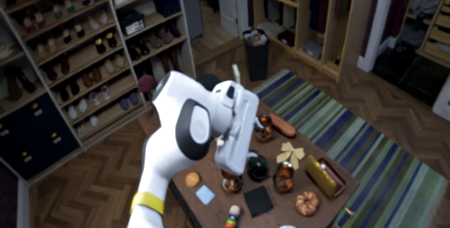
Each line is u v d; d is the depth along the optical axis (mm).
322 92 2833
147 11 2657
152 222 397
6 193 1860
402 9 3009
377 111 2521
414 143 2149
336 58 3117
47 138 2198
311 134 2417
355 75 3000
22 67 2013
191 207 1060
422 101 2533
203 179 1157
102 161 2456
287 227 843
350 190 1016
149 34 2700
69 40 2010
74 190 2216
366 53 2908
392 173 1966
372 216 1737
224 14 4049
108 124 2647
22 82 1976
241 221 992
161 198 474
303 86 2943
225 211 1032
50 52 1925
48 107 2080
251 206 1004
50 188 2246
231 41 3887
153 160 489
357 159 2135
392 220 1678
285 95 2863
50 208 2076
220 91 581
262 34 3042
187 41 2842
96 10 2276
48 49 1967
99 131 2651
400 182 1889
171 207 2036
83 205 2092
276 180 1022
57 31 2103
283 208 1009
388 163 2044
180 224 1921
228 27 4079
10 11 1549
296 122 2553
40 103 2009
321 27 2723
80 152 2564
